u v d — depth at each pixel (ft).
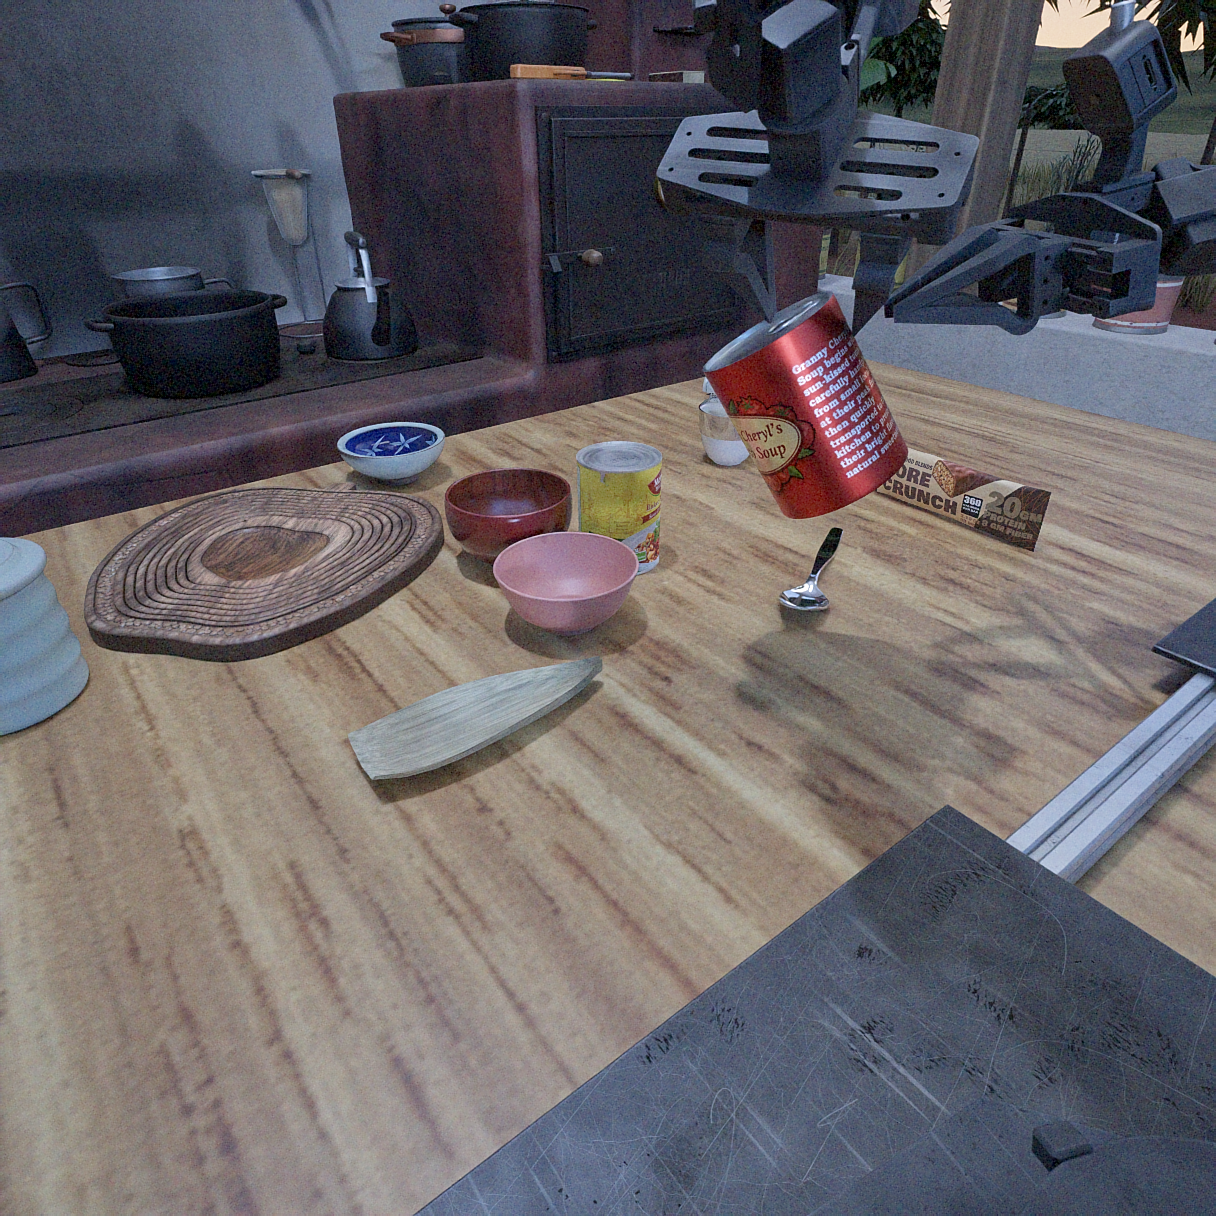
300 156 5.536
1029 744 1.720
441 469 3.130
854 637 2.083
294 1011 1.216
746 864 1.449
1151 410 4.600
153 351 4.103
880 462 1.577
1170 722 1.630
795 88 1.112
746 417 1.588
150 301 4.601
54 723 1.812
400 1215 0.987
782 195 1.266
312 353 5.123
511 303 4.613
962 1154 0.905
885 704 1.843
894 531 2.619
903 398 3.874
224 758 1.706
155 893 1.406
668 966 1.275
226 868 1.452
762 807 1.569
